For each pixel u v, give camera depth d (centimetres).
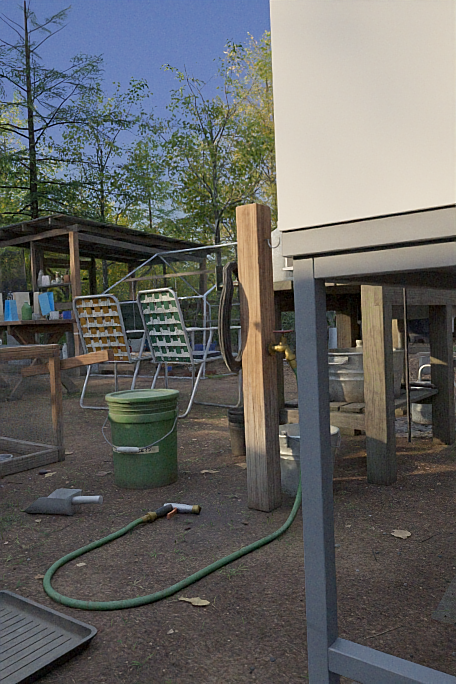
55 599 135.1
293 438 201.9
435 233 62.8
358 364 244.3
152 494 218.7
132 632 120.8
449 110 60.6
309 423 75.1
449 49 60.3
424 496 202.5
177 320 392.6
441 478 223.6
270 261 194.6
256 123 1475.9
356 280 83.7
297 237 73.5
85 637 117.8
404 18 63.0
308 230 72.4
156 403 225.6
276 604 130.1
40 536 179.3
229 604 131.0
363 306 218.6
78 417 415.2
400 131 63.9
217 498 210.3
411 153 63.3
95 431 356.4
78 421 397.3
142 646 115.4
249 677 103.9
